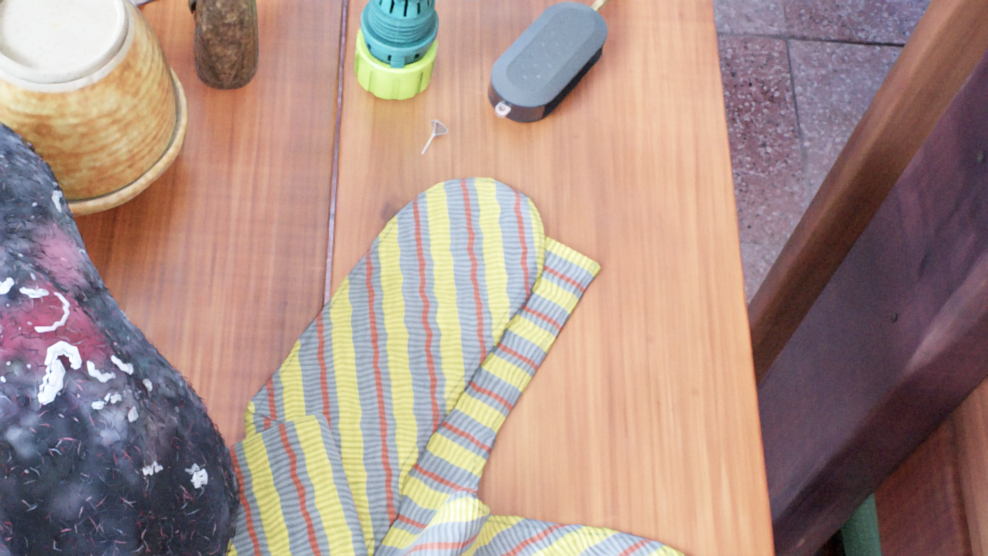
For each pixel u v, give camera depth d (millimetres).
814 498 791
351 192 612
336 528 513
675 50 655
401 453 543
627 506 542
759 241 1511
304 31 658
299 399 556
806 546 851
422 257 588
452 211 600
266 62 648
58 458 412
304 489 522
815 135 1583
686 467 550
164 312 581
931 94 696
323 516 516
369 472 539
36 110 540
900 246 681
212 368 569
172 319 580
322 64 648
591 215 609
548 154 624
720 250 601
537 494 544
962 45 664
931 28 664
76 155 554
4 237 451
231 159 621
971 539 662
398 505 535
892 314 680
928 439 718
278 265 593
